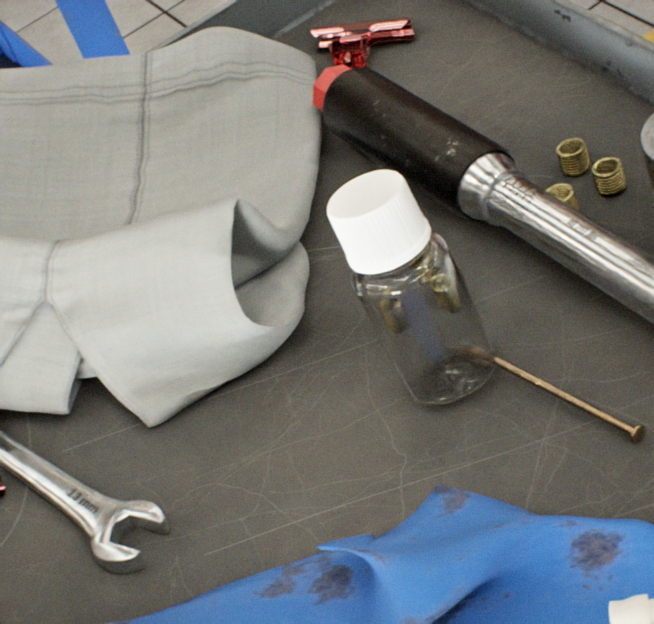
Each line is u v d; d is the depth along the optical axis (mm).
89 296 709
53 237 806
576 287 684
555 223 675
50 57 2700
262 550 635
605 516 596
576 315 672
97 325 706
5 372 720
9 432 728
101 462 697
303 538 633
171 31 2641
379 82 767
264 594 613
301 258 735
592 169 714
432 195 730
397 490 635
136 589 641
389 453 650
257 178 782
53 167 827
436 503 623
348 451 658
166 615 608
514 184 698
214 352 690
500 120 778
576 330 666
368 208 613
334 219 618
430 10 862
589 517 598
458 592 558
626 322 661
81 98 842
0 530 687
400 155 738
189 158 815
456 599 559
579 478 612
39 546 673
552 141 755
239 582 624
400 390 673
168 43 860
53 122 837
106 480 688
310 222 768
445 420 653
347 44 862
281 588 614
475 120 784
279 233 713
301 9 891
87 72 850
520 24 824
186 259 686
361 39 833
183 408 702
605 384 641
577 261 664
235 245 710
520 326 678
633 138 739
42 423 726
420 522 617
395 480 639
